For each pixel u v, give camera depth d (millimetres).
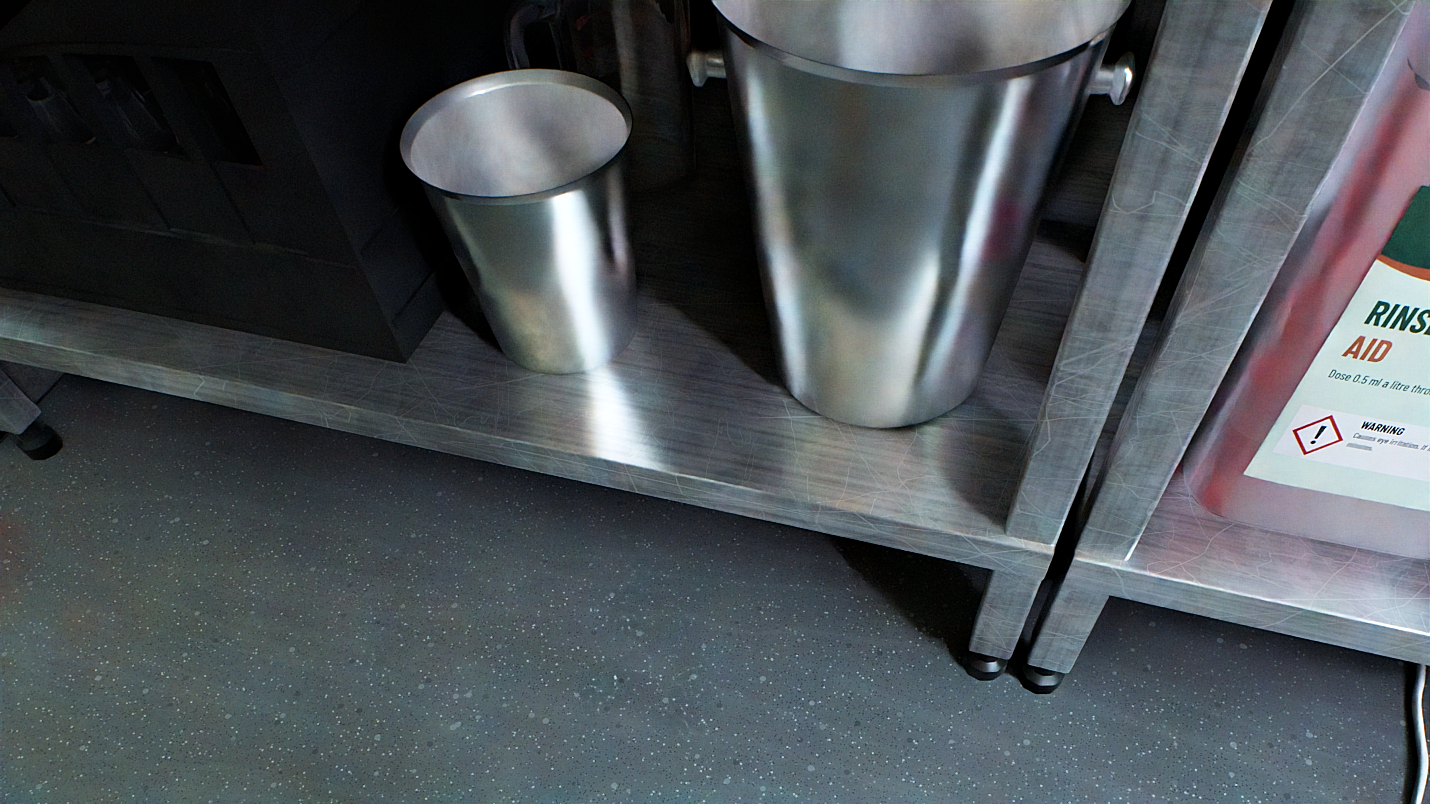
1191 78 292
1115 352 385
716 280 613
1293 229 323
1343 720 616
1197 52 285
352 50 462
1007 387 558
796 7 458
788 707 629
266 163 466
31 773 616
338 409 568
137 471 749
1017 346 576
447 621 669
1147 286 356
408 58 502
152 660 659
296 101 437
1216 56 285
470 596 680
